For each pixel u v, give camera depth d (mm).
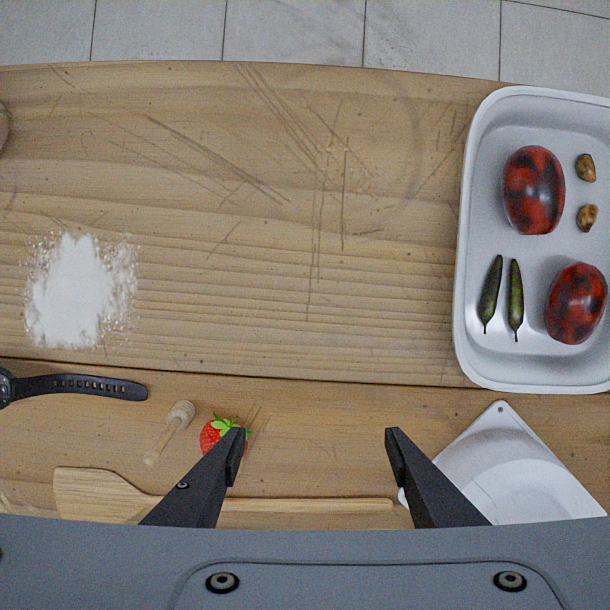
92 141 437
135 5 1260
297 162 440
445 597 51
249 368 463
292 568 57
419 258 451
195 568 56
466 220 402
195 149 438
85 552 58
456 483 412
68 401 468
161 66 429
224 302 456
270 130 437
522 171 393
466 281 447
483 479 397
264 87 432
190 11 1264
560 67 1280
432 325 458
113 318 457
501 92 387
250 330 459
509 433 450
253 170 441
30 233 447
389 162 440
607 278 447
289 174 441
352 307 456
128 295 455
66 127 435
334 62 1283
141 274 452
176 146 438
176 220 446
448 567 56
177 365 463
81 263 450
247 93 432
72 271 451
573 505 401
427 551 60
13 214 445
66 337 459
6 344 461
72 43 1272
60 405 468
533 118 417
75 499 476
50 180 441
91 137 437
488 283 438
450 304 456
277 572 56
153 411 469
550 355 455
